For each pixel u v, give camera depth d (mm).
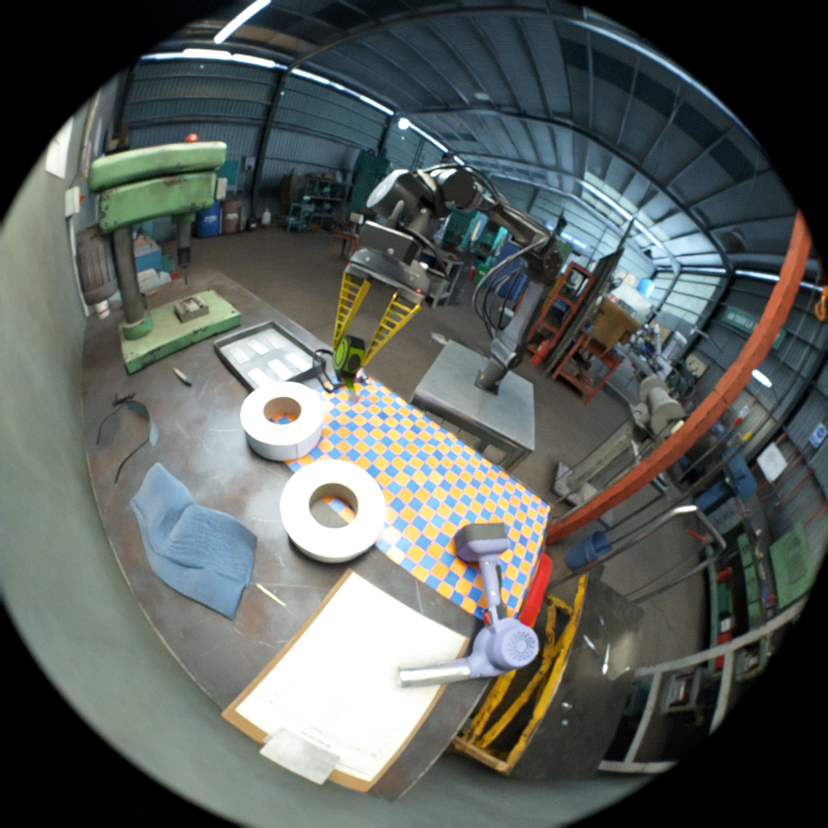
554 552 1318
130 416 354
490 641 252
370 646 260
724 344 2805
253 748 102
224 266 2923
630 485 862
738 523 1095
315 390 576
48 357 198
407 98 4185
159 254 1075
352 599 304
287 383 492
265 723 129
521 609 345
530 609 680
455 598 343
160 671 123
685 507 474
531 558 424
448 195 277
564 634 620
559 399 2762
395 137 6400
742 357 369
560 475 1790
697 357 4034
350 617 284
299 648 231
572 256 11265
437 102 4234
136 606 199
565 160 5668
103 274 259
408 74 2734
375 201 269
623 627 545
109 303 720
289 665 208
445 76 2698
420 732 170
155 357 464
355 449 499
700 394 3606
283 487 398
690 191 1888
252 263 3191
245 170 3956
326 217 6976
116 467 279
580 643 508
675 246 4908
